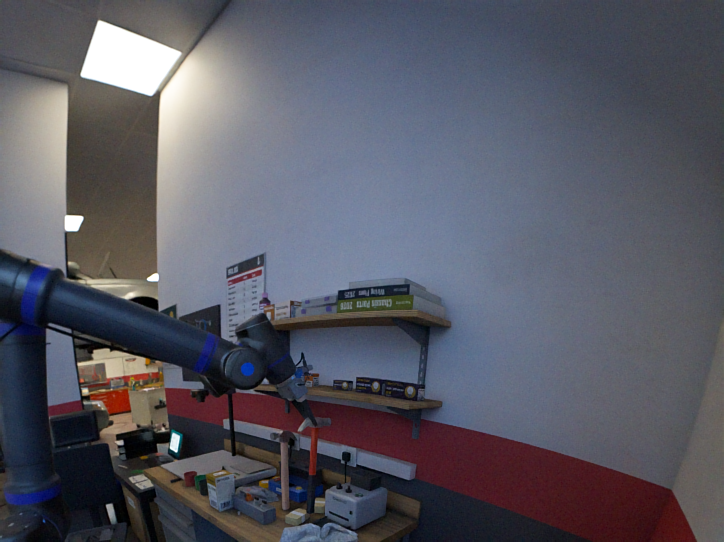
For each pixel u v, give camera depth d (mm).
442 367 1083
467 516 1232
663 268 524
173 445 2547
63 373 2146
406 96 669
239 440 2112
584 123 449
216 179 1390
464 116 617
